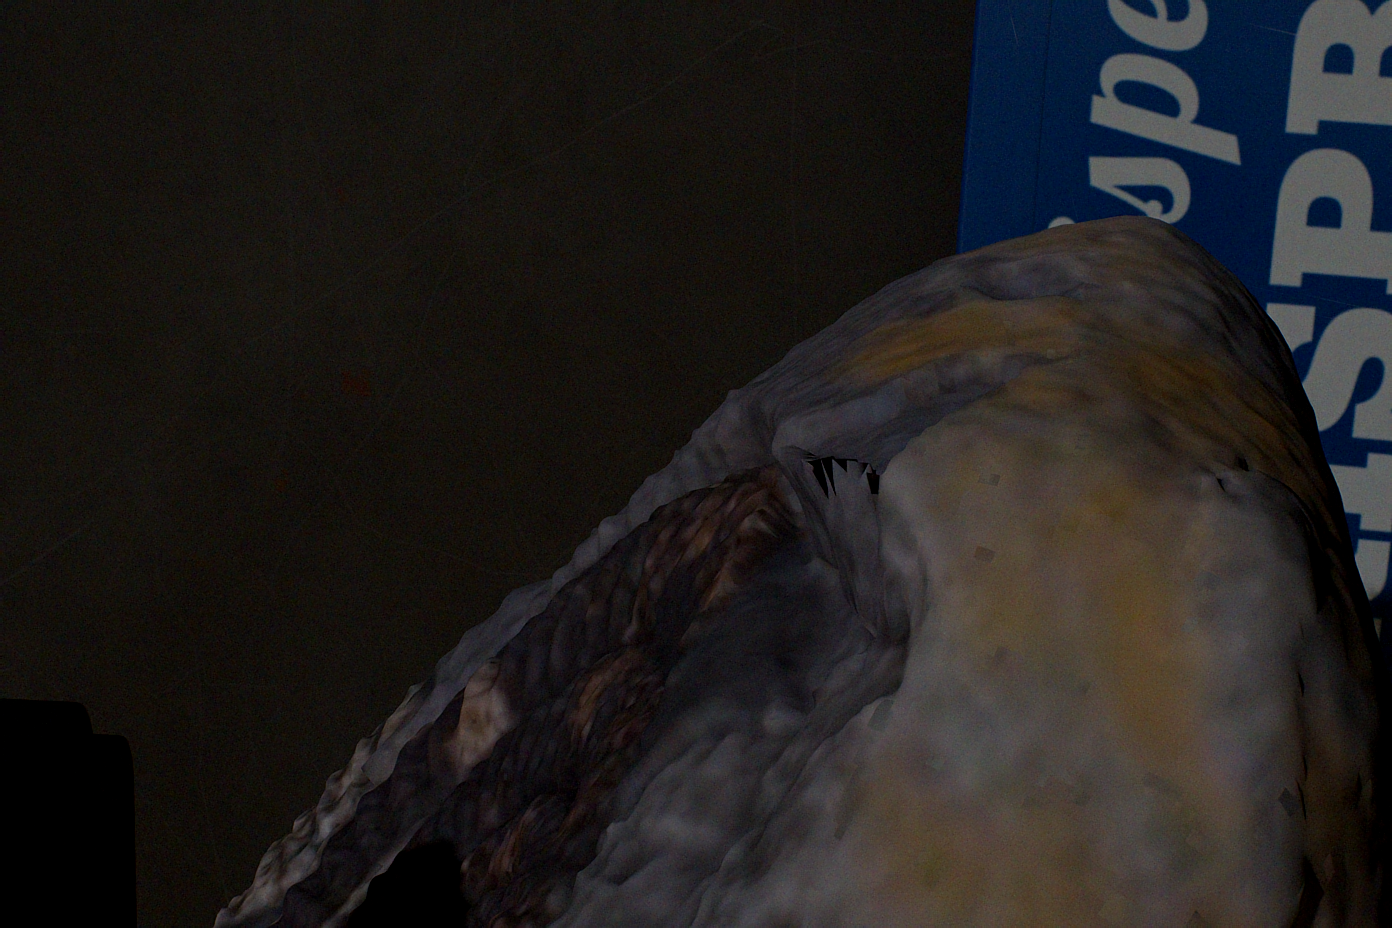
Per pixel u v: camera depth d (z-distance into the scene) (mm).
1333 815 101
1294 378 136
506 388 401
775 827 99
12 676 421
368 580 409
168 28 400
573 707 136
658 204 393
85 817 110
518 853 131
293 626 412
